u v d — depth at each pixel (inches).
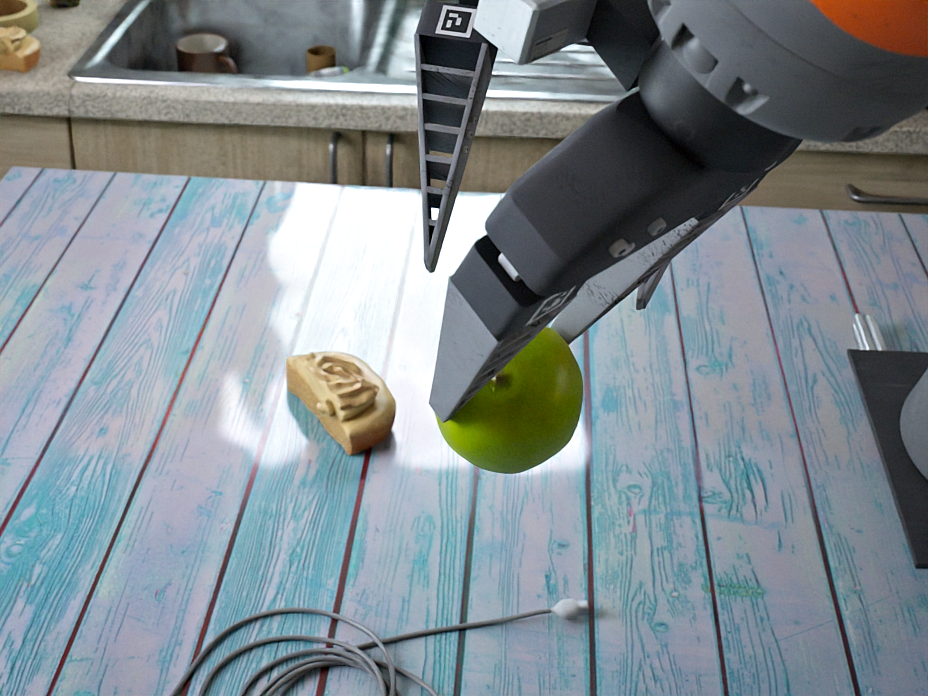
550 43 16.80
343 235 57.36
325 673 35.43
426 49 26.53
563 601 37.45
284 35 80.67
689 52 14.47
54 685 34.63
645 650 36.38
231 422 45.42
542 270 15.90
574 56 70.92
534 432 21.00
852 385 47.92
